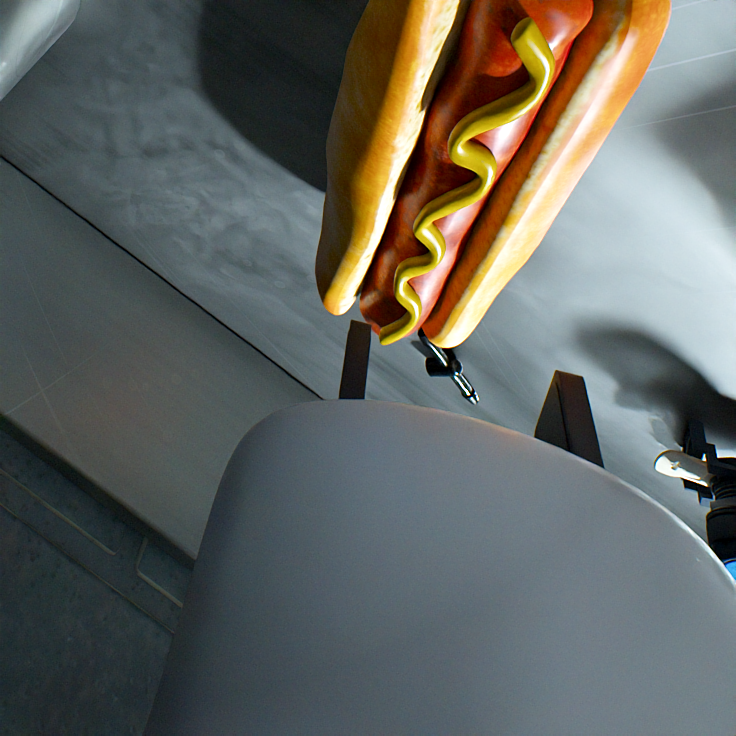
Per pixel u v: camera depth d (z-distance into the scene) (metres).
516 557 0.076
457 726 0.063
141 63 0.254
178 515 0.282
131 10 0.240
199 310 0.342
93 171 0.313
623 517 0.082
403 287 0.193
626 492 0.086
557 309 0.236
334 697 0.067
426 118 0.167
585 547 0.078
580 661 0.068
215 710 0.071
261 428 0.106
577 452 0.102
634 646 0.070
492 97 0.145
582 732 0.063
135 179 0.302
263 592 0.080
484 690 0.066
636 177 0.192
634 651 0.069
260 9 0.215
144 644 0.271
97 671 0.260
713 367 0.221
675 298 0.211
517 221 0.166
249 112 0.245
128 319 0.321
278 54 0.222
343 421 0.097
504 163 0.160
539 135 0.151
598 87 0.137
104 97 0.276
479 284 0.185
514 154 0.159
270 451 0.099
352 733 0.064
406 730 0.064
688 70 0.168
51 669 0.254
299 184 0.256
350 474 0.089
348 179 0.185
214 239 0.303
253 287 0.312
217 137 0.260
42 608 0.263
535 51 0.129
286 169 0.254
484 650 0.069
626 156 0.189
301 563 0.081
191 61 0.242
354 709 0.066
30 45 0.217
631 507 0.084
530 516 0.080
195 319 0.338
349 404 0.101
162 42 0.243
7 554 0.268
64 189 0.334
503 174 0.166
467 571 0.075
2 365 0.284
